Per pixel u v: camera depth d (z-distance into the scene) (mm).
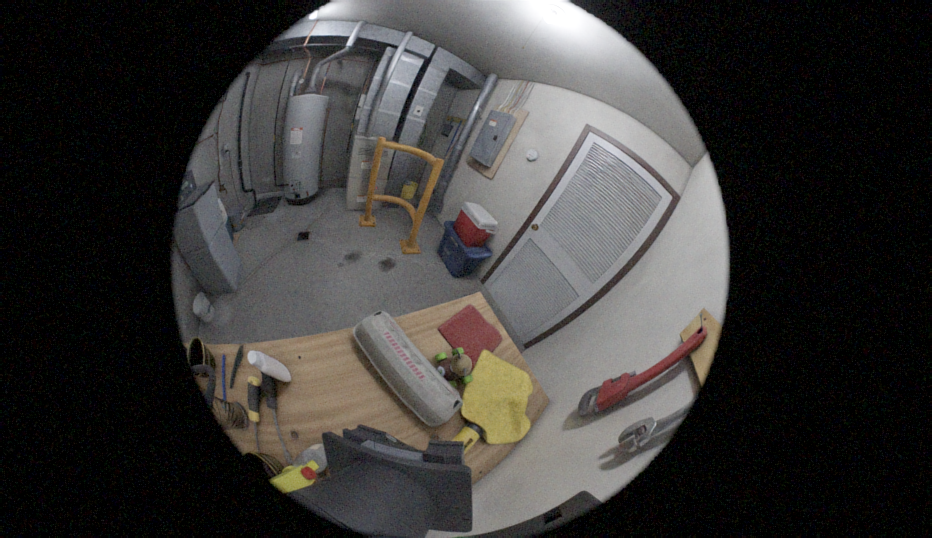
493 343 459
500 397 343
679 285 152
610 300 723
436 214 2708
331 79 892
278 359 190
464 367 301
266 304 752
